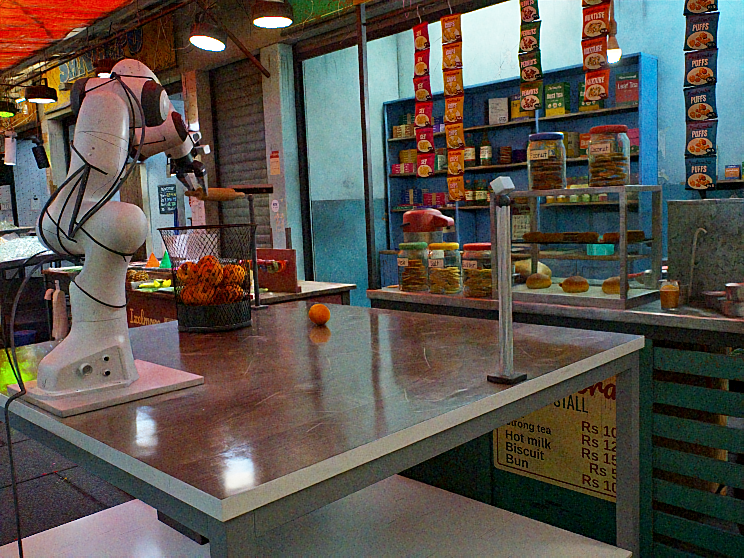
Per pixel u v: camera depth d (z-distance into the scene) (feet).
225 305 7.026
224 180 20.050
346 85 18.398
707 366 5.901
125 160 4.869
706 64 5.637
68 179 4.617
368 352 5.727
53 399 4.441
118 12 17.274
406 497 7.341
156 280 14.115
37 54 21.007
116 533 6.799
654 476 6.473
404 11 7.900
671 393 6.151
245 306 7.236
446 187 18.882
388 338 6.293
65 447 4.204
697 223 6.621
